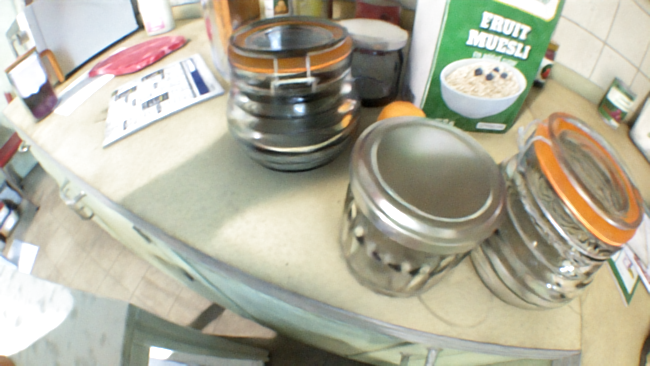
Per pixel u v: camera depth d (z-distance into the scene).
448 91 0.228
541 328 0.127
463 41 0.185
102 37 0.535
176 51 0.456
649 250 0.131
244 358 0.532
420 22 0.217
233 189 0.220
